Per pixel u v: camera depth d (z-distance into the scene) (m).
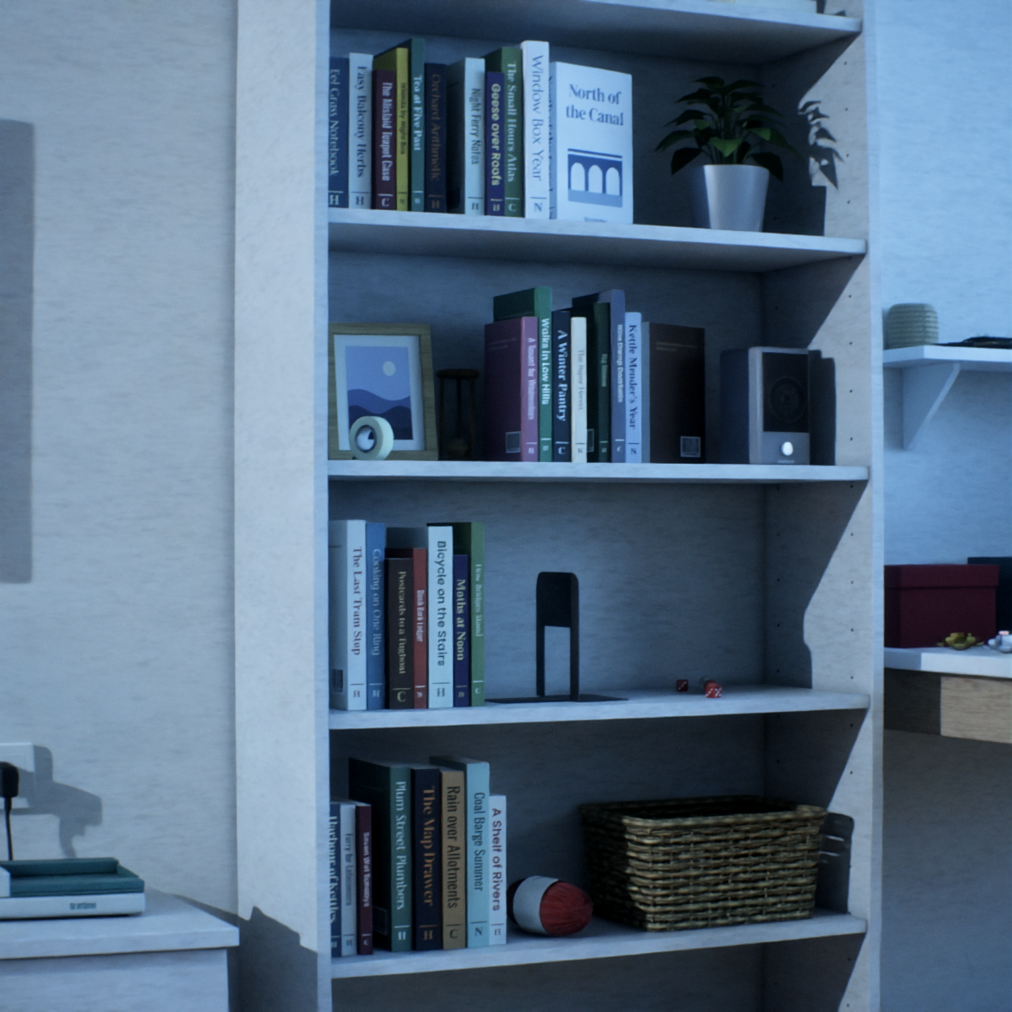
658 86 3.363
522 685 3.273
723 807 3.354
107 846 3.067
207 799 3.124
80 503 3.055
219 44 3.132
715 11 3.085
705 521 3.390
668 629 3.365
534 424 3.031
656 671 3.357
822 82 3.274
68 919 2.745
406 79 2.956
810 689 3.290
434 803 2.969
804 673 3.329
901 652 3.265
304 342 2.880
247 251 3.078
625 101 3.181
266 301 3.009
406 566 2.952
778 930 3.119
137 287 3.087
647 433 3.193
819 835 3.183
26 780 3.015
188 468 3.115
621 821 3.127
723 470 3.086
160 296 3.100
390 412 3.037
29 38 3.025
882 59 3.560
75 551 3.052
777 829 3.150
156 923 2.728
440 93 2.972
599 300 3.106
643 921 3.109
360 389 3.033
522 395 3.030
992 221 3.641
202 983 2.699
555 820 3.292
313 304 2.852
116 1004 2.656
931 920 3.590
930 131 3.594
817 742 3.297
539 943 3.017
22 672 3.023
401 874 2.956
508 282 3.266
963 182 3.619
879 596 3.176
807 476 3.138
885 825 3.555
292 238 2.921
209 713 3.126
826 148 3.268
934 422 3.592
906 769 3.570
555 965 3.292
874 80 3.179
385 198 2.940
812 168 3.302
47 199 3.037
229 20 3.138
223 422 3.135
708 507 3.392
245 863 3.092
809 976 3.309
